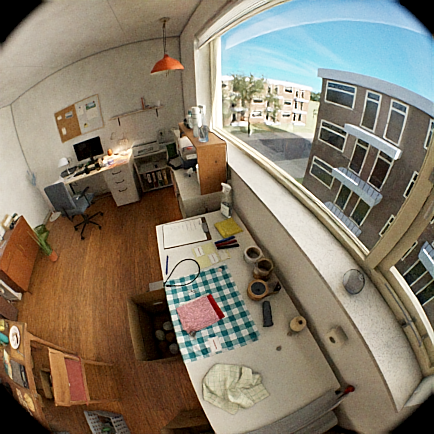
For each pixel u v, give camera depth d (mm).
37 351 656
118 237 2087
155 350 1026
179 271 932
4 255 850
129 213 2455
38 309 1083
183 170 1620
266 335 653
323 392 372
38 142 1680
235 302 792
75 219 2369
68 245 1931
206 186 1262
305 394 390
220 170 1214
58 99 1470
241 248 1049
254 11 423
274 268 987
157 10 714
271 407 370
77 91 1580
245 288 850
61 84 1333
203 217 1260
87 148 2159
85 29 539
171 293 827
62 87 1379
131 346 1098
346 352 428
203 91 1640
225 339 650
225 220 1226
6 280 828
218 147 1092
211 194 1323
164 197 2734
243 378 476
